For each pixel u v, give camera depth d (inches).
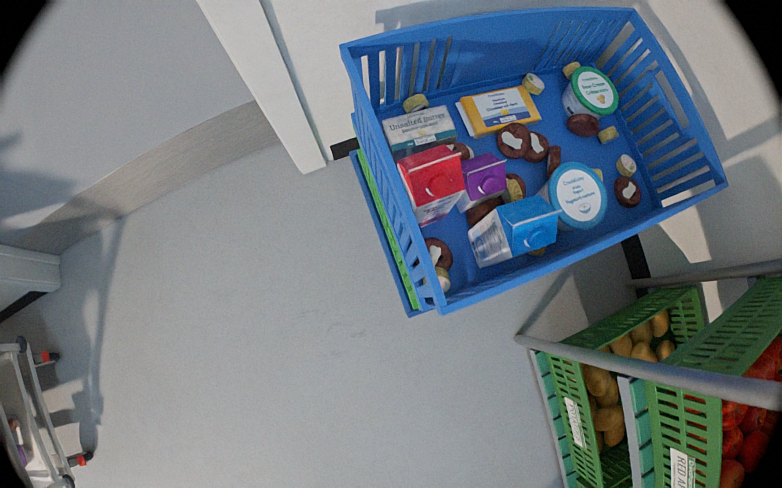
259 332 39.63
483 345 39.59
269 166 41.61
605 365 20.52
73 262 40.31
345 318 39.86
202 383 38.92
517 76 28.08
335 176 41.48
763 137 15.48
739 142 18.31
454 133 25.58
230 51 18.32
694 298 27.77
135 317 39.64
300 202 41.16
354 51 19.25
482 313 39.96
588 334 31.59
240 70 20.48
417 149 26.18
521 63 26.06
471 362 39.39
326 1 17.82
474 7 21.84
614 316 32.85
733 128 18.43
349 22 20.40
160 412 38.40
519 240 18.85
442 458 38.20
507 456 38.17
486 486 37.75
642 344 30.40
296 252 40.57
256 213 41.02
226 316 39.79
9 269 29.11
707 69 18.53
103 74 18.69
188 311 39.80
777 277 16.33
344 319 39.84
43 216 29.72
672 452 14.87
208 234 40.76
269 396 38.88
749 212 19.43
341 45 18.65
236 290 40.10
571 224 22.40
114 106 22.51
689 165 21.51
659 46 19.18
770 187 16.29
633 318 29.20
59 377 38.45
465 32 20.20
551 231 19.00
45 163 22.80
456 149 25.23
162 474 37.41
